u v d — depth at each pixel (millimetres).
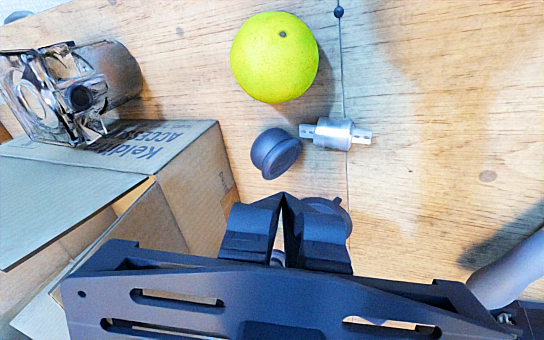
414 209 286
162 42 291
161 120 350
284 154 268
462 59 200
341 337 89
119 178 237
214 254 335
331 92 252
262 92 204
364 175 287
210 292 86
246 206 128
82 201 208
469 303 97
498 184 239
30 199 222
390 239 321
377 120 250
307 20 226
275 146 263
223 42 265
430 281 334
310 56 198
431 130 236
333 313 86
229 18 250
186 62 293
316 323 87
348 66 234
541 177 223
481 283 252
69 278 88
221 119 318
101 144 314
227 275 83
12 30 372
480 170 239
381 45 215
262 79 196
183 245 280
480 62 197
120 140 315
